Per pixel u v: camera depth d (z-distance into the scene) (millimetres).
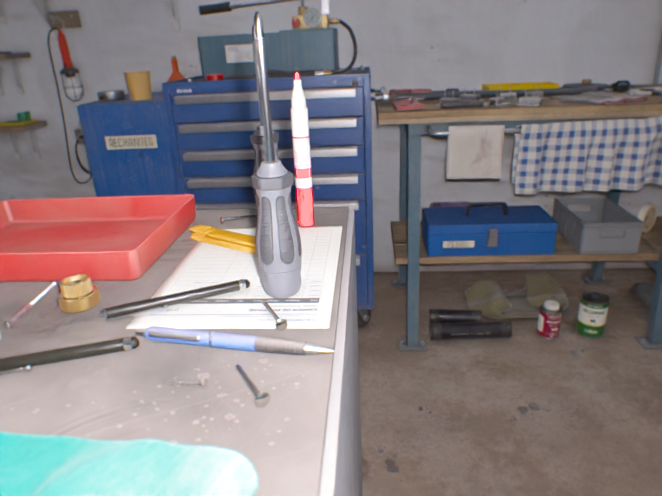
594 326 1839
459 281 2351
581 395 1572
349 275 442
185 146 1700
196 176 1738
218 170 1725
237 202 1771
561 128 1435
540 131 1434
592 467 1307
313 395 284
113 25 2130
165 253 493
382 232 2410
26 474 235
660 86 1911
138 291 418
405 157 2069
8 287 436
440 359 1789
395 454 1387
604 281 2267
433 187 2310
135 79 1835
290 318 365
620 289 2202
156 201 582
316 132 1654
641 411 1488
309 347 315
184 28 2117
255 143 530
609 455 1341
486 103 1592
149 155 1883
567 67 2077
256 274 438
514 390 1612
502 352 1809
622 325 1933
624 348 1792
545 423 1467
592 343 1832
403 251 1873
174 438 257
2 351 340
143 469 225
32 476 234
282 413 271
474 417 1507
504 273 2407
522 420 1484
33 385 303
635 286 2103
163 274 447
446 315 1970
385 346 1882
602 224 1719
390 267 2477
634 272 2349
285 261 376
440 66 2109
